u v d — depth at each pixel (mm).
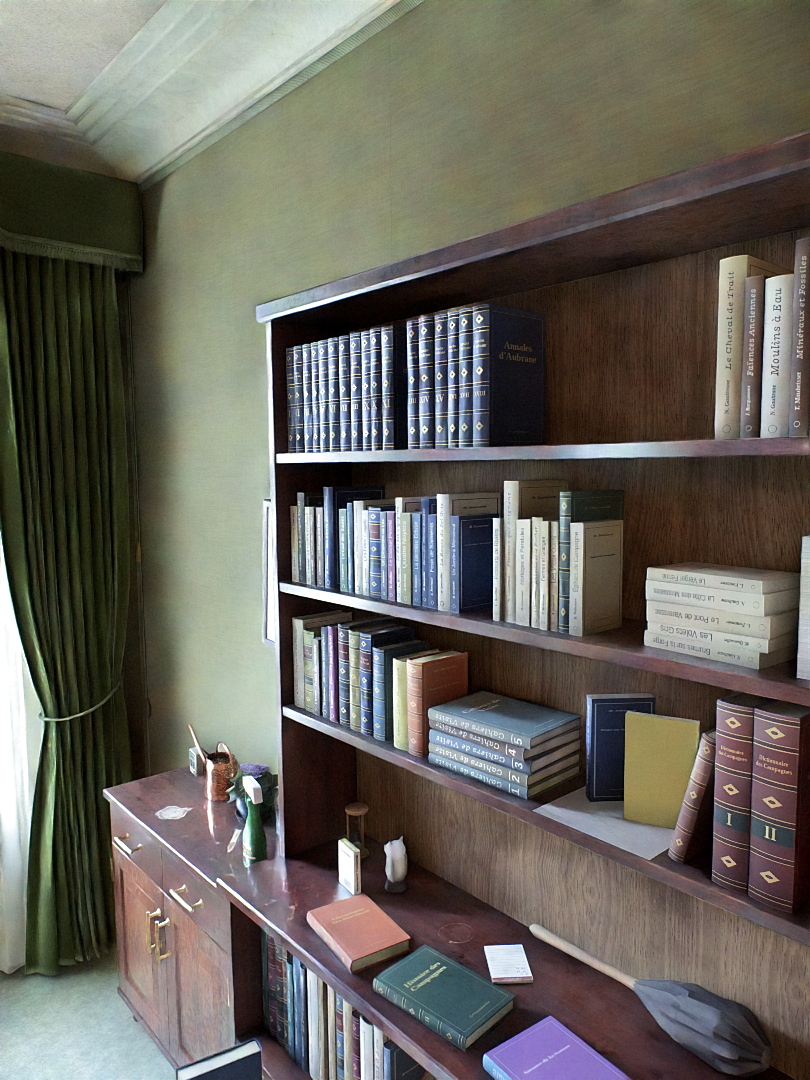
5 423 2569
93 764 2809
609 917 1434
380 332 1518
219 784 2381
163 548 2893
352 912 1603
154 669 3039
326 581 1723
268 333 1766
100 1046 2454
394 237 1794
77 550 2733
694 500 1248
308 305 1608
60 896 2788
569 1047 1228
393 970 1421
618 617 1277
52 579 2697
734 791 1020
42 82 2306
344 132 1906
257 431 2320
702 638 1073
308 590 1724
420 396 1441
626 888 1401
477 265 1282
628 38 1311
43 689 2711
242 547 2439
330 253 1984
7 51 2133
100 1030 2524
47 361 2665
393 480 1813
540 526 1256
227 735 2608
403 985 1379
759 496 1169
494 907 1660
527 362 1372
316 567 1751
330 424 1657
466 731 1412
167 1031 2255
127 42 2094
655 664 1077
